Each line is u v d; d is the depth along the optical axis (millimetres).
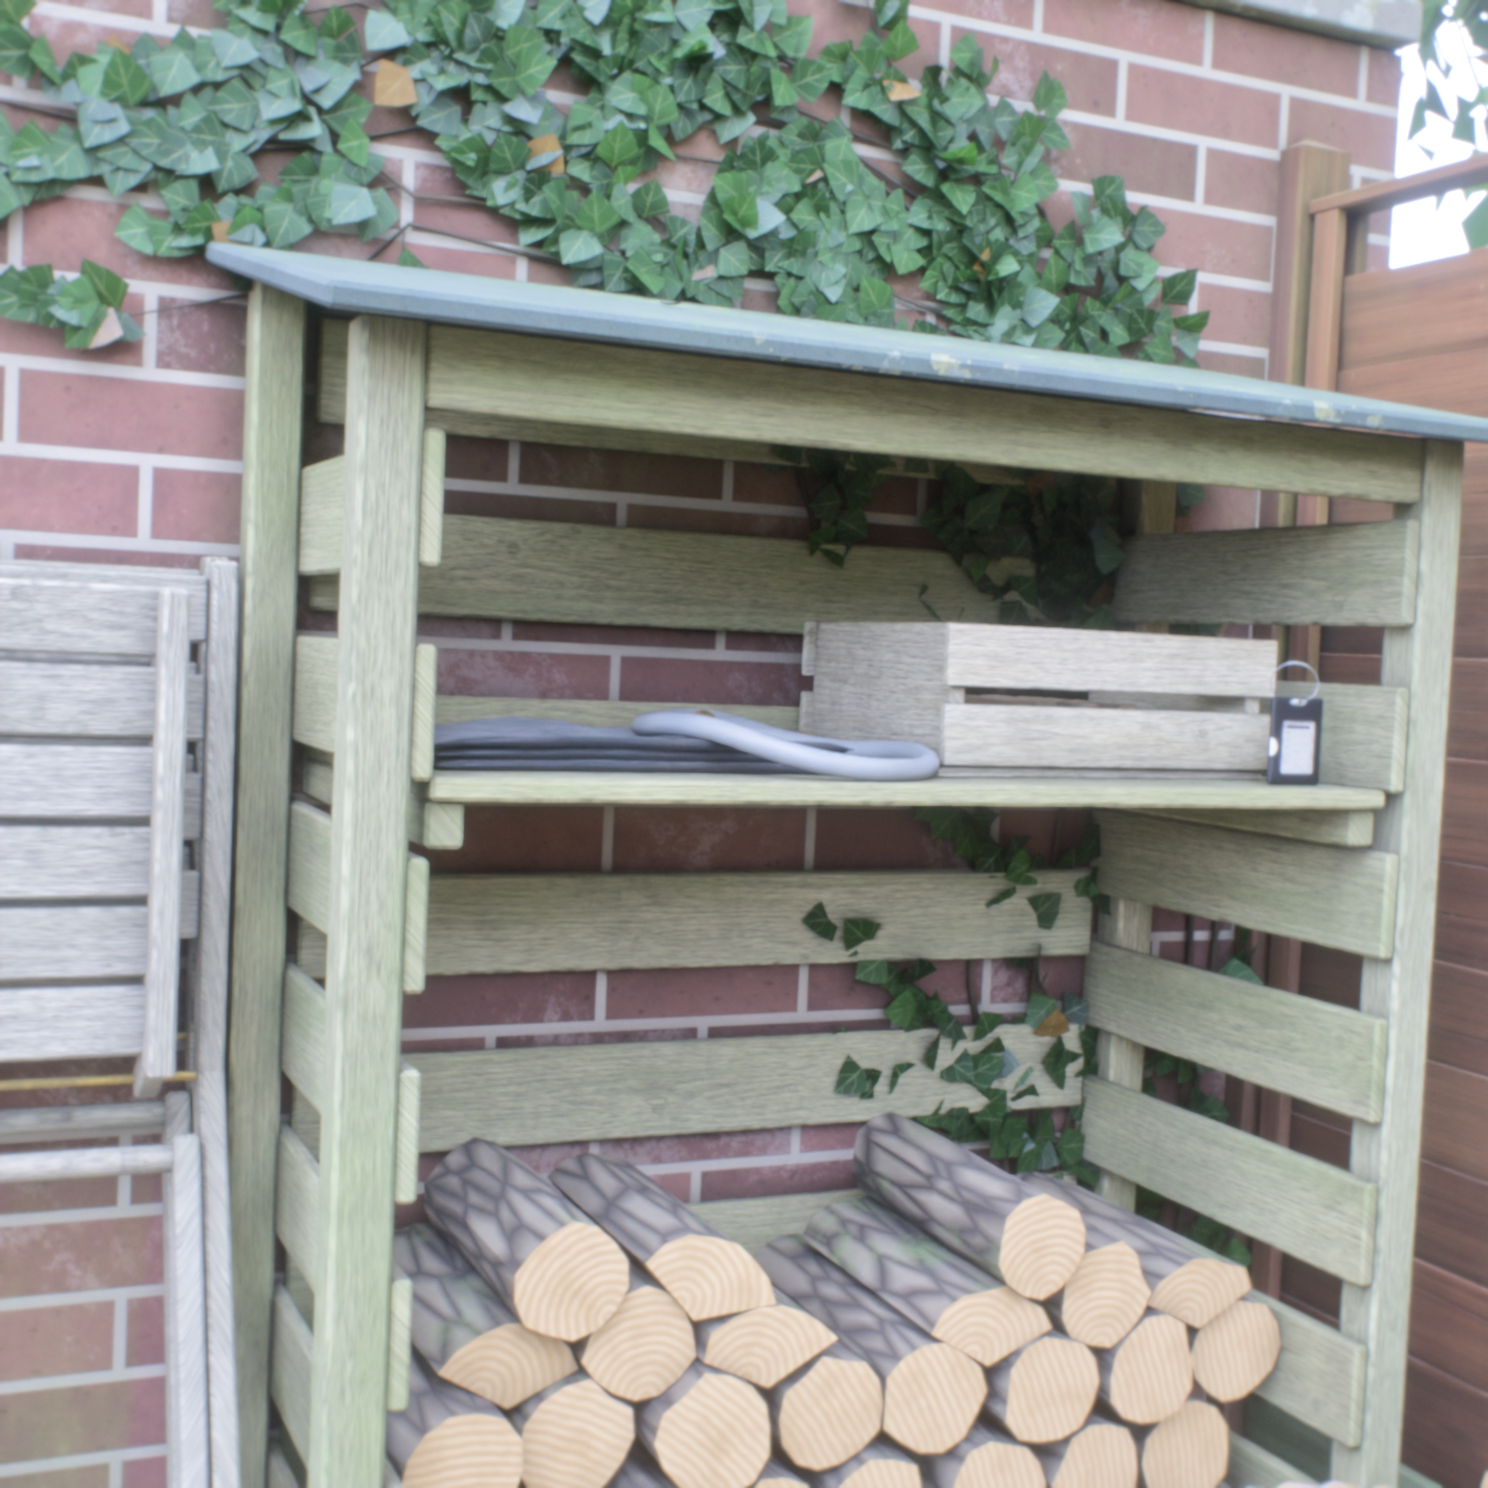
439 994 1805
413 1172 1327
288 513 1668
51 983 1591
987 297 1981
